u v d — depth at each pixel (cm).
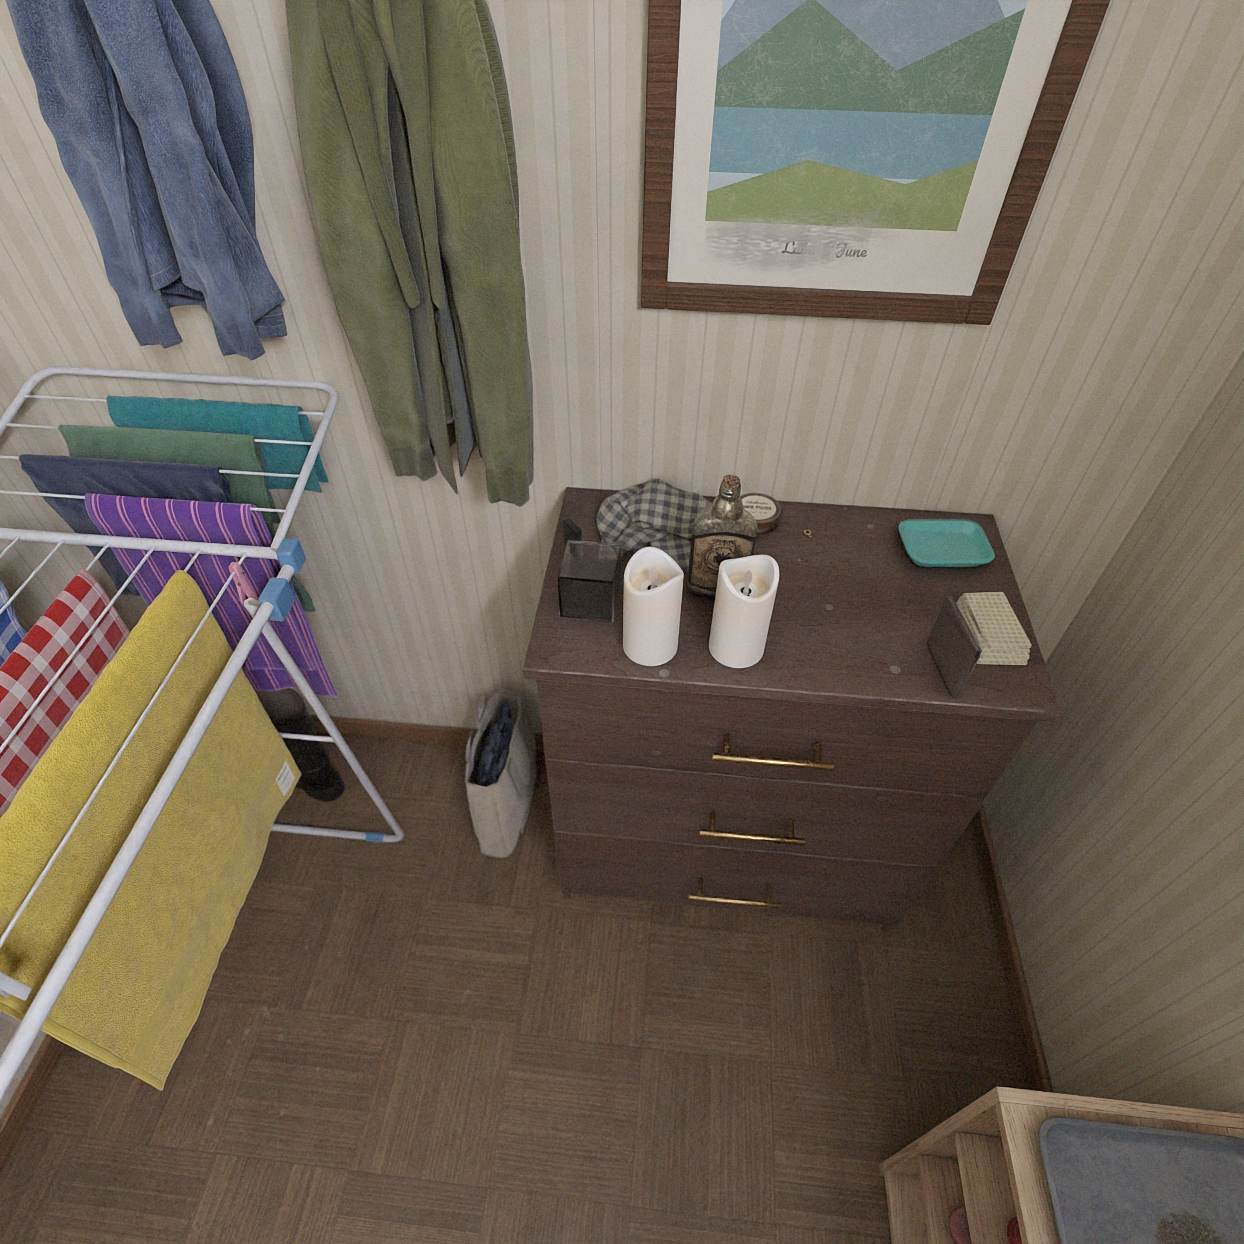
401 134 80.5
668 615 97.7
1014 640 103.6
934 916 162.5
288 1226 127.5
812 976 154.3
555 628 108.8
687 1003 150.8
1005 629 105.0
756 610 96.0
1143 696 118.9
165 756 98.8
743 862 140.5
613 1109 138.8
